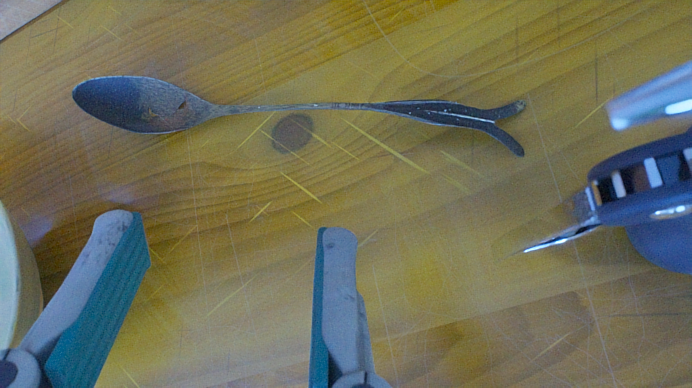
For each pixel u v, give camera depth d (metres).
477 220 0.215
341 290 0.153
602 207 0.107
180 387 0.258
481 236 0.213
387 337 0.221
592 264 0.195
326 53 0.258
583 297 0.194
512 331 0.202
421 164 0.229
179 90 0.285
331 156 0.247
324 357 0.136
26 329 0.250
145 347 0.271
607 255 0.194
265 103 0.268
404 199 0.229
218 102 0.280
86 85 0.285
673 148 0.096
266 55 0.273
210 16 0.293
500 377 0.201
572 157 0.205
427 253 0.221
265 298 0.248
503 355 0.202
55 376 0.129
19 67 0.354
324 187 0.246
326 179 0.246
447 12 0.236
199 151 0.279
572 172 0.204
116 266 0.155
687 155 0.094
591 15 0.211
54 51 0.342
